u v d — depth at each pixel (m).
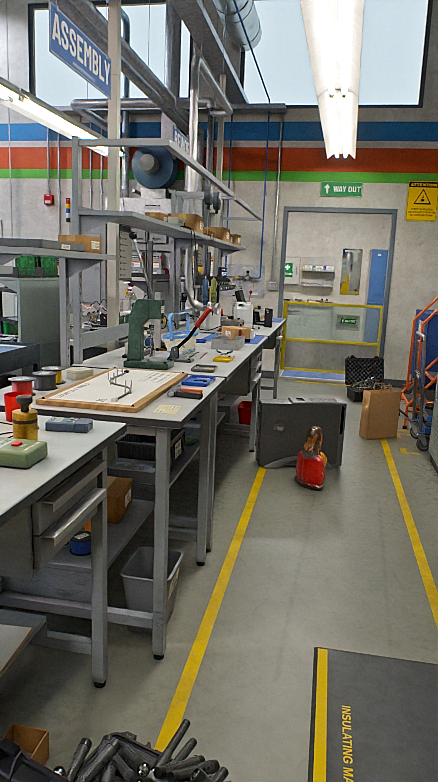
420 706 1.880
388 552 2.950
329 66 3.817
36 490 1.235
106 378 2.381
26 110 5.325
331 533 3.144
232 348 3.529
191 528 3.135
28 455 1.334
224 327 4.129
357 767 1.634
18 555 1.389
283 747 1.701
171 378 2.440
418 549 2.994
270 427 4.111
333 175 7.083
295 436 4.142
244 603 2.443
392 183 6.978
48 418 1.797
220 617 2.337
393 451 4.681
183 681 1.961
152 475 2.910
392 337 7.328
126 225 3.187
